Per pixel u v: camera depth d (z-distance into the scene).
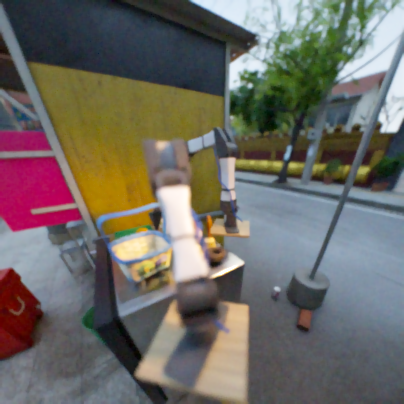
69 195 0.764
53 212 0.758
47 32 0.523
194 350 0.318
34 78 0.553
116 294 0.484
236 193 5.810
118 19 0.596
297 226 3.157
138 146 0.831
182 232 0.311
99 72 0.635
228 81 0.908
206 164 1.086
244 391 0.266
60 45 0.551
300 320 1.300
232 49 0.930
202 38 0.763
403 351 1.105
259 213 3.842
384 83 0.744
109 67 0.644
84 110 0.662
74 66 0.592
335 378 0.982
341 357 1.090
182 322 0.286
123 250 0.552
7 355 1.070
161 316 0.502
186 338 0.334
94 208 0.846
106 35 0.599
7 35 0.479
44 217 0.747
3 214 0.664
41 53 0.537
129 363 0.518
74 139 0.686
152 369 0.295
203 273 0.299
